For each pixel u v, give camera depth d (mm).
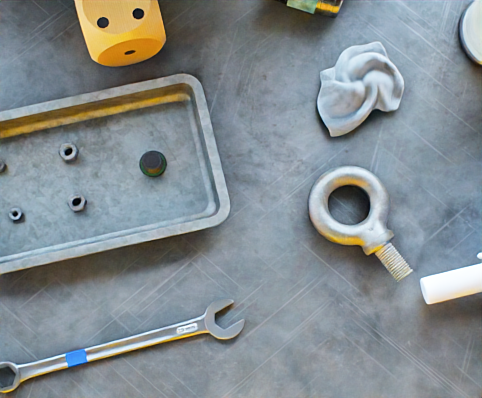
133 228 805
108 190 812
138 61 829
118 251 805
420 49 845
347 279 802
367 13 851
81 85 835
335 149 825
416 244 809
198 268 803
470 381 786
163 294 798
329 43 845
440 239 810
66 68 838
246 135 827
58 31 845
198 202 810
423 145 827
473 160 825
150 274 801
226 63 840
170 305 796
